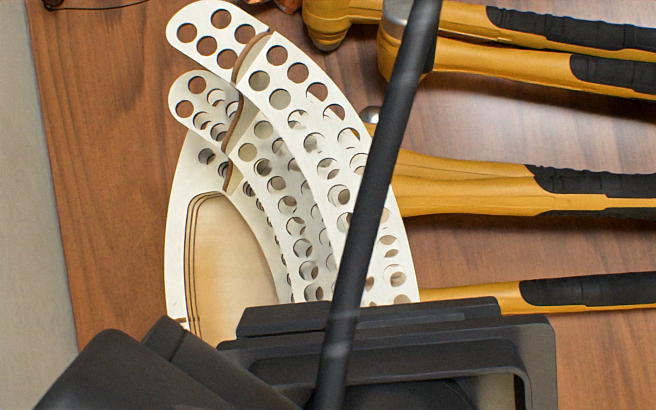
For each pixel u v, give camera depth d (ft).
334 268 1.186
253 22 0.963
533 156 1.889
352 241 0.390
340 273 0.392
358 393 0.669
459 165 1.814
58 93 2.061
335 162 1.208
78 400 0.337
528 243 1.887
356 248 0.389
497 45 1.905
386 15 1.610
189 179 1.231
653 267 1.846
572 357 1.868
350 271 0.388
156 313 2.013
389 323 0.771
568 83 1.713
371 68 1.947
